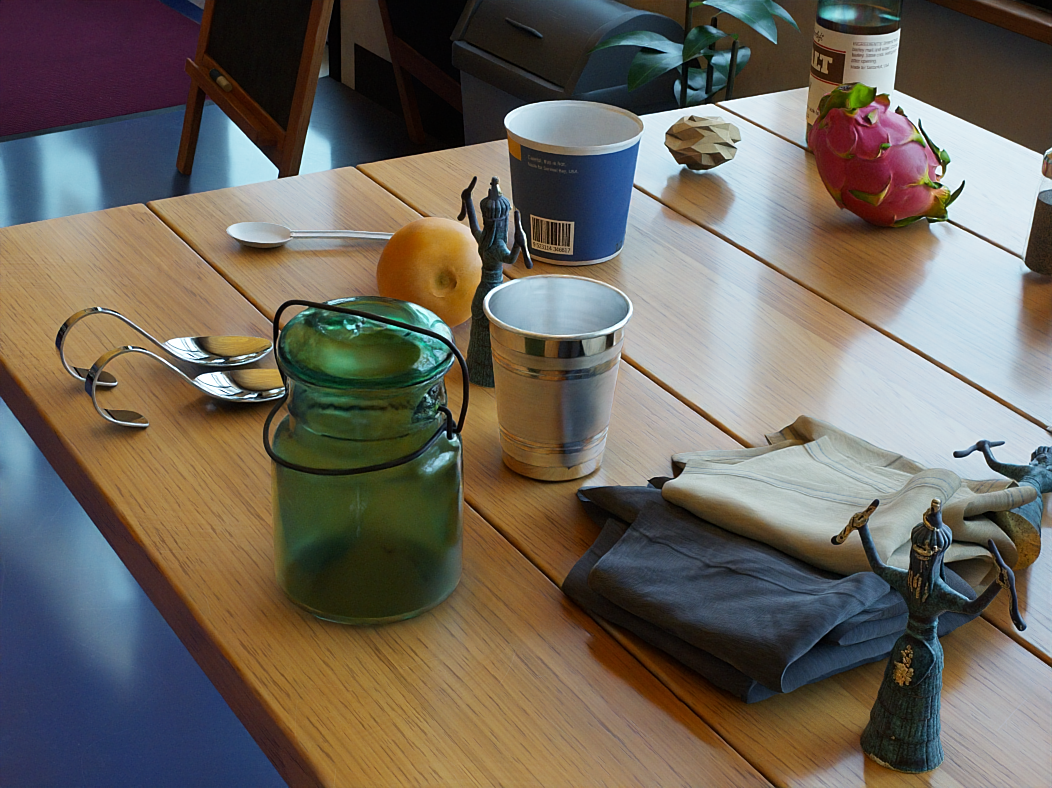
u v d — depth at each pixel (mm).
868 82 1397
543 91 2663
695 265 1240
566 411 960
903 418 1059
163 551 914
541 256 1234
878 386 1093
